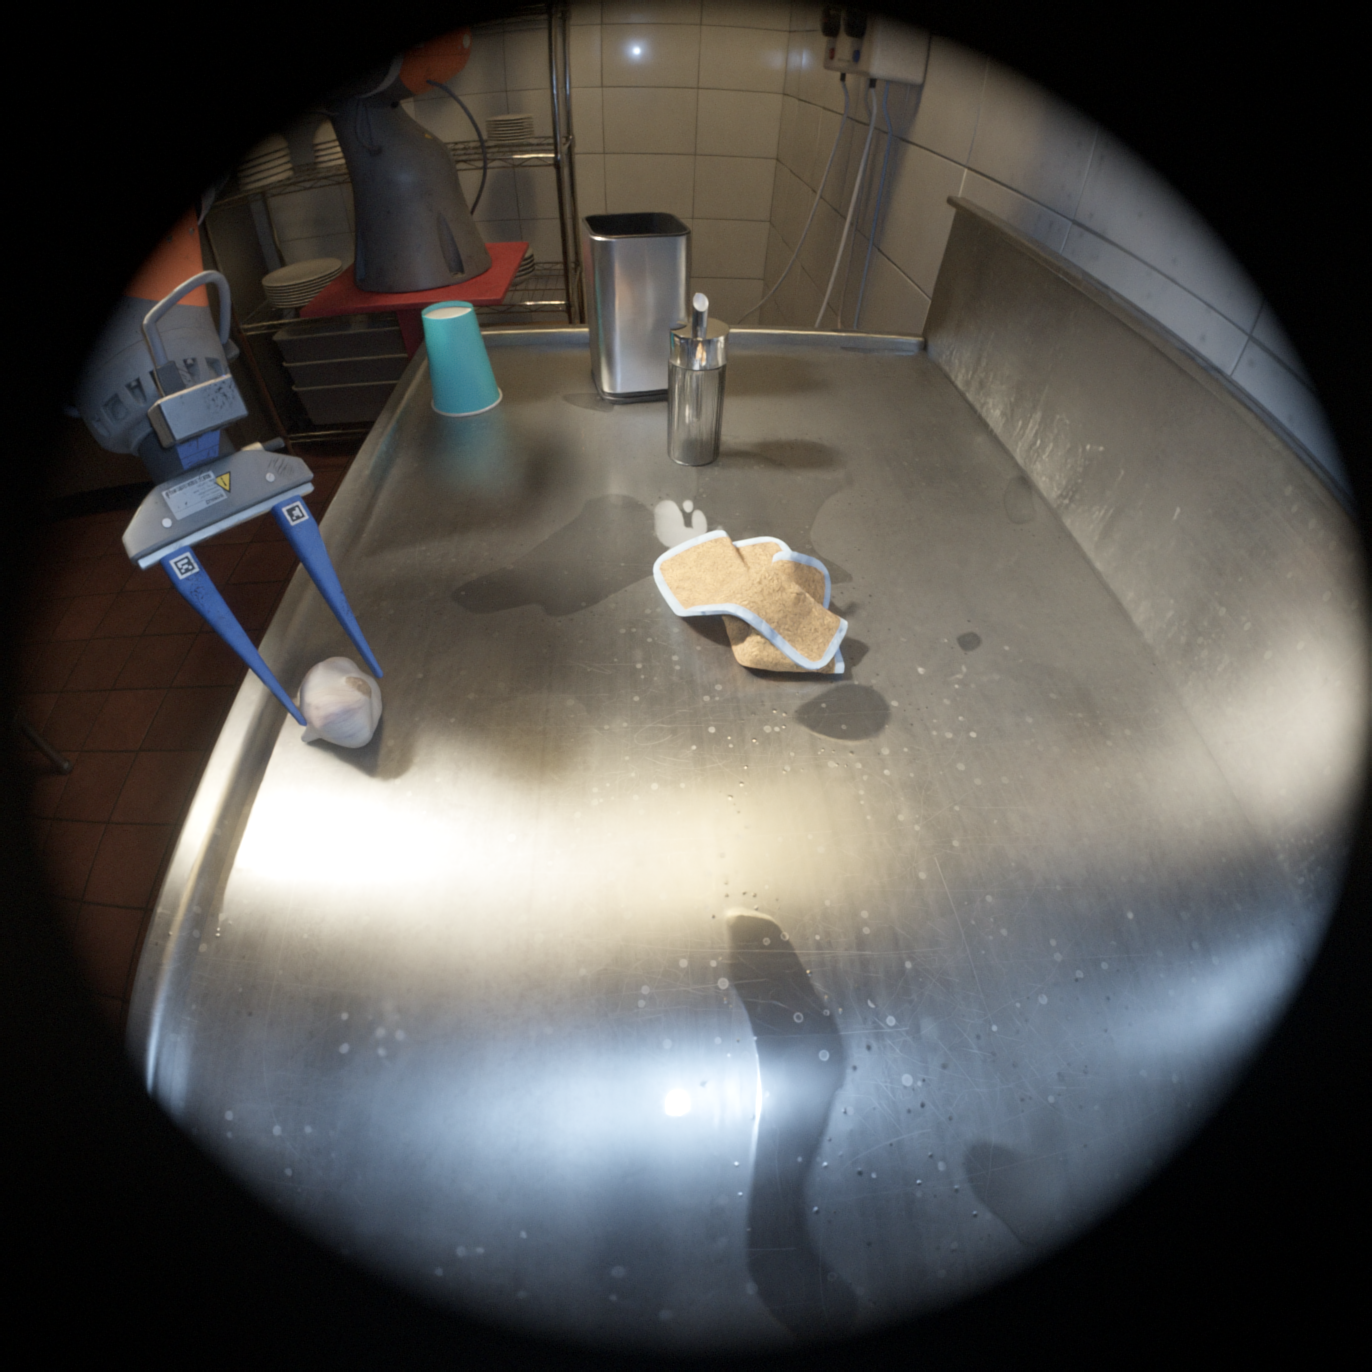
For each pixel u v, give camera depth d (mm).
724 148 1781
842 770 420
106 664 1521
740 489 630
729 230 1989
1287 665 368
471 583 524
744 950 341
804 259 1605
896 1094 295
